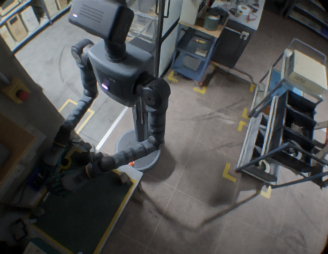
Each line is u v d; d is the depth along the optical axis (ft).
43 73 7.374
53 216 2.675
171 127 6.698
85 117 6.590
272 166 5.667
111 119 6.641
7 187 2.308
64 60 7.787
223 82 7.927
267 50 9.352
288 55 5.527
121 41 1.505
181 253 4.895
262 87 7.276
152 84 1.963
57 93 6.965
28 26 7.710
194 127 6.779
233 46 7.341
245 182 5.986
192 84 7.719
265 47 9.457
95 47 2.057
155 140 2.587
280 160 4.206
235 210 5.549
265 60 8.933
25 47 8.050
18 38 7.520
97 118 6.612
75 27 8.905
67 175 2.063
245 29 6.489
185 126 6.767
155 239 5.018
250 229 5.307
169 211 5.401
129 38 7.657
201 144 6.488
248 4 7.024
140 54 2.056
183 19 5.390
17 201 2.701
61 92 7.001
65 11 9.565
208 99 7.428
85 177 2.153
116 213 2.798
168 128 6.669
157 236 5.059
